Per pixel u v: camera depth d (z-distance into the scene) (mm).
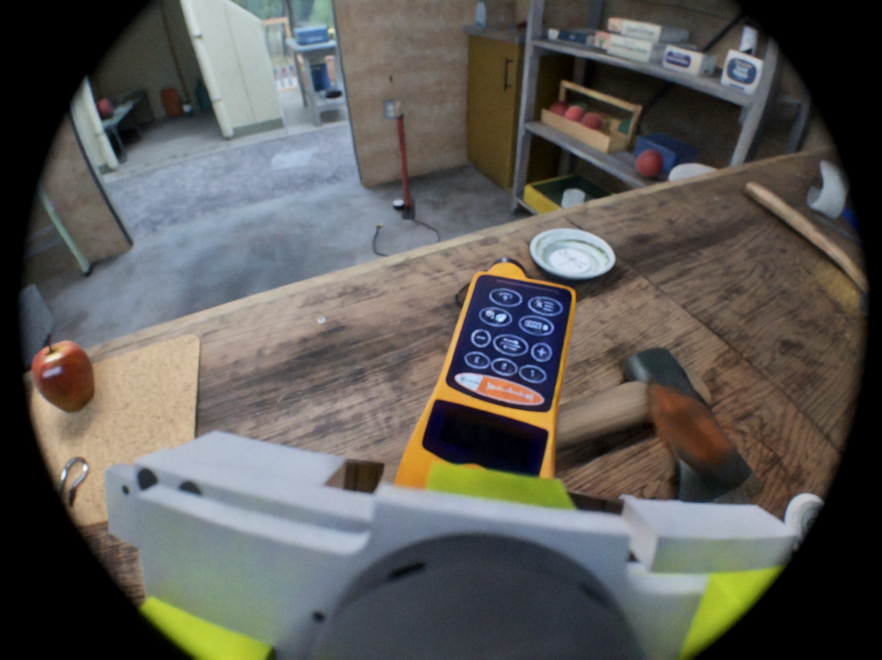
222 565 62
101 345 368
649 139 1509
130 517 85
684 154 1401
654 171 1368
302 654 61
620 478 260
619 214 531
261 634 61
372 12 1975
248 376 336
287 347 362
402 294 415
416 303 403
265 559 62
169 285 1898
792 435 272
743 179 628
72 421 293
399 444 286
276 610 61
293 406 313
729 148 1397
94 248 2073
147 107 4580
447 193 2539
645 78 1641
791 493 237
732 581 53
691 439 252
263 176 2884
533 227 509
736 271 431
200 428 297
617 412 275
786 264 440
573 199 2021
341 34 1986
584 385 321
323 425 300
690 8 1300
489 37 1967
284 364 345
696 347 346
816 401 292
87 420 295
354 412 308
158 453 82
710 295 400
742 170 660
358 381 331
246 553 62
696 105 1462
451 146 2730
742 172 651
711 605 53
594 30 1664
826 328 356
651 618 56
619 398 283
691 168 1358
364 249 2073
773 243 476
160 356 351
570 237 461
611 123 1799
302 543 61
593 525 59
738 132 1338
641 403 279
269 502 73
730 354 338
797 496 230
